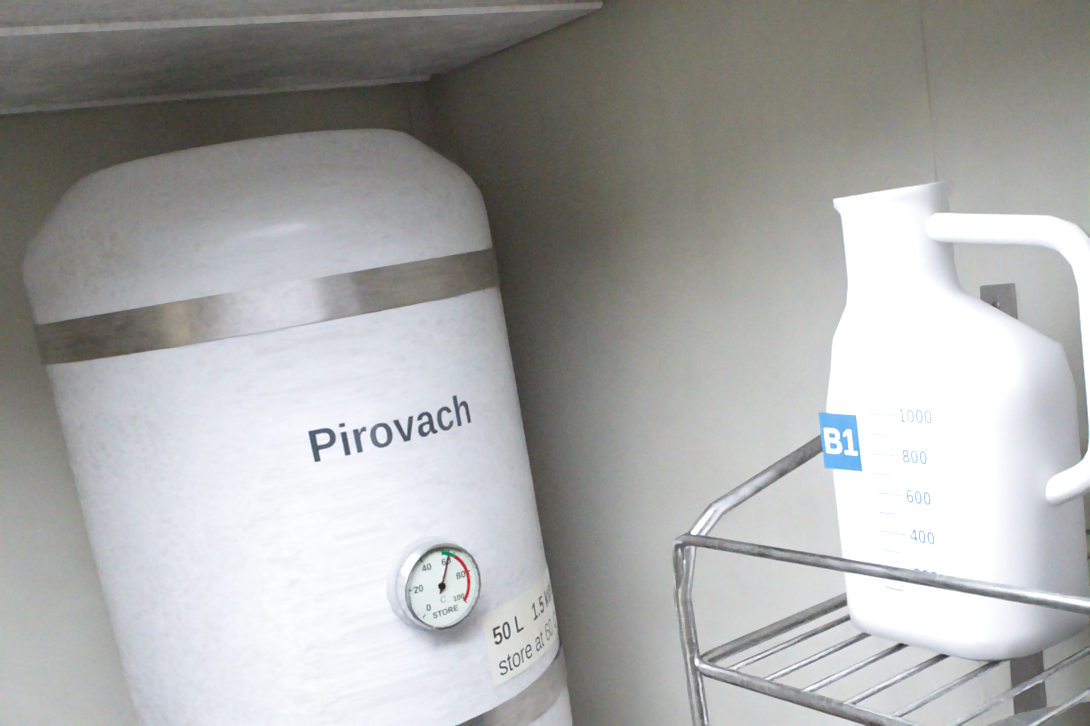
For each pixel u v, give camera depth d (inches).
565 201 45.70
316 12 35.13
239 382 33.67
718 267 39.83
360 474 34.90
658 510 46.00
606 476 48.23
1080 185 28.84
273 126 48.03
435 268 35.75
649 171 41.37
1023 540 22.67
